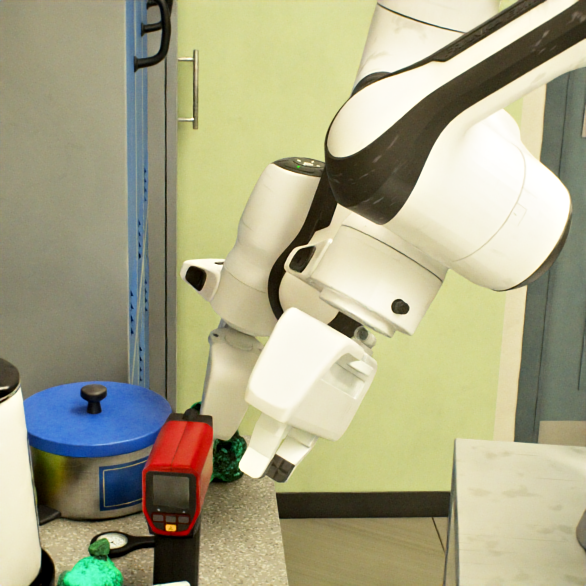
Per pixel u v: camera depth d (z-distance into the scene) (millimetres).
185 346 3073
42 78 1442
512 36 820
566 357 3189
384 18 1225
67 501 1353
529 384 3182
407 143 845
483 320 3106
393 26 1216
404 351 3117
